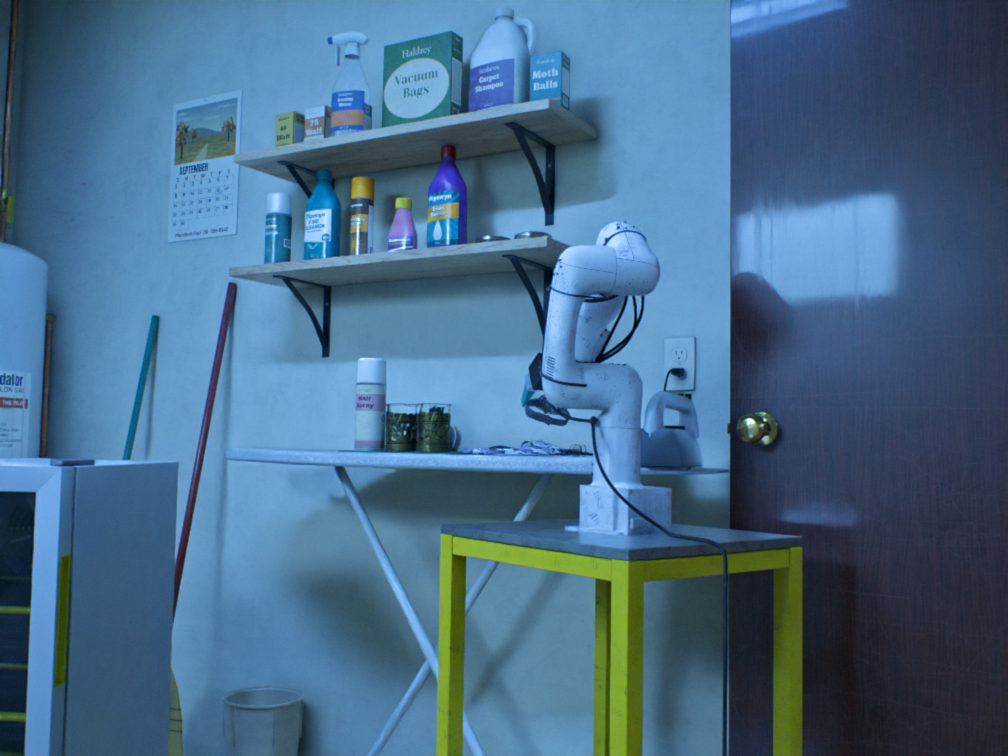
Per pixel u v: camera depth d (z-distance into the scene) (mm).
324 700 2565
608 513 1629
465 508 2390
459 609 1730
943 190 1708
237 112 2863
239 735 2417
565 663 2230
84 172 3203
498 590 2329
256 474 2737
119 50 3157
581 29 2319
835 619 1765
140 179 3063
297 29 2774
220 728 2741
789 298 1853
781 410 1847
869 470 1749
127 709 1790
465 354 2419
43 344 2993
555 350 1639
